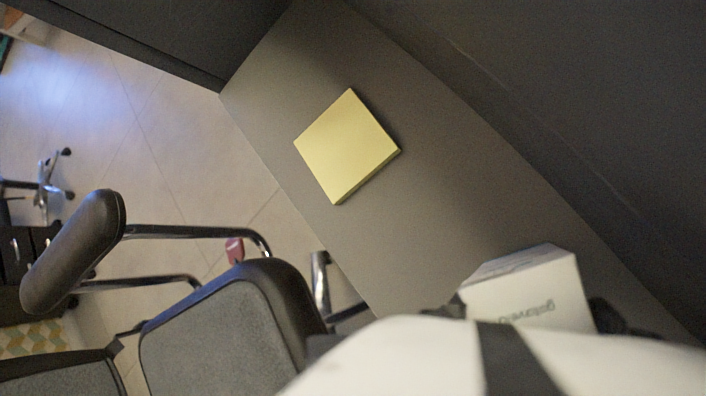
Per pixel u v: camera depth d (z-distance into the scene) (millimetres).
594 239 234
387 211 309
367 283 311
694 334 194
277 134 369
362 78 331
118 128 1667
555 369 58
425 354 71
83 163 1832
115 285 564
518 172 264
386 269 305
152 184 1475
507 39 105
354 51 337
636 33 53
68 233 374
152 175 1480
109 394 569
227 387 529
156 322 633
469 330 89
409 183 302
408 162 304
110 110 1731
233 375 525
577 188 182
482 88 191
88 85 1908
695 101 54
